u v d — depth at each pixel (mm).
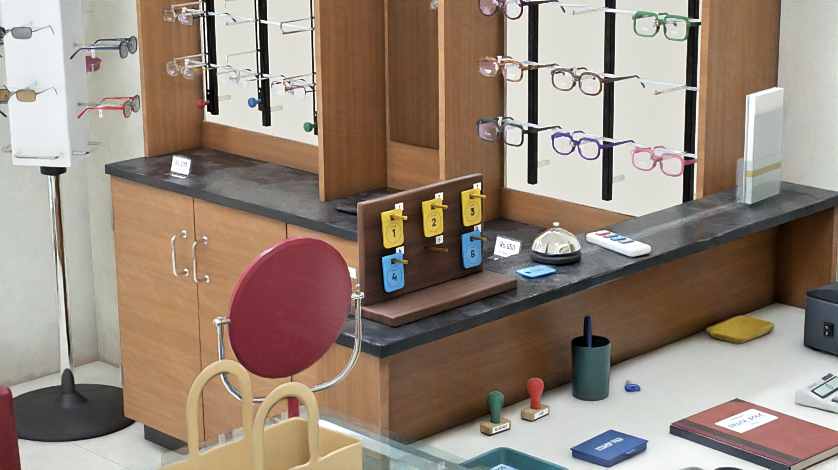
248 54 4612
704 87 3372
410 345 2594
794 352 3225
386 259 2667
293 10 4452
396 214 2664
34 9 4671
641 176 3762
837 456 2761
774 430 2820
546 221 3974
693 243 3050
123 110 4721
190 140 4788
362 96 4251
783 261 3477
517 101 3973
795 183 3444
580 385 2998
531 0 3798
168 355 4615
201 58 4764
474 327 2889
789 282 3477
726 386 3061
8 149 4812
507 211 4054
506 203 4051
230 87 4692
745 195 3294
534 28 3818
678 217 3212
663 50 3656
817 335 3214
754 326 3351
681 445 2810
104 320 5437
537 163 3906
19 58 4714
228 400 4466
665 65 3659
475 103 3944
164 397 4666
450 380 2871
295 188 4359
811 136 3503
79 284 5400
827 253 3401
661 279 3228
